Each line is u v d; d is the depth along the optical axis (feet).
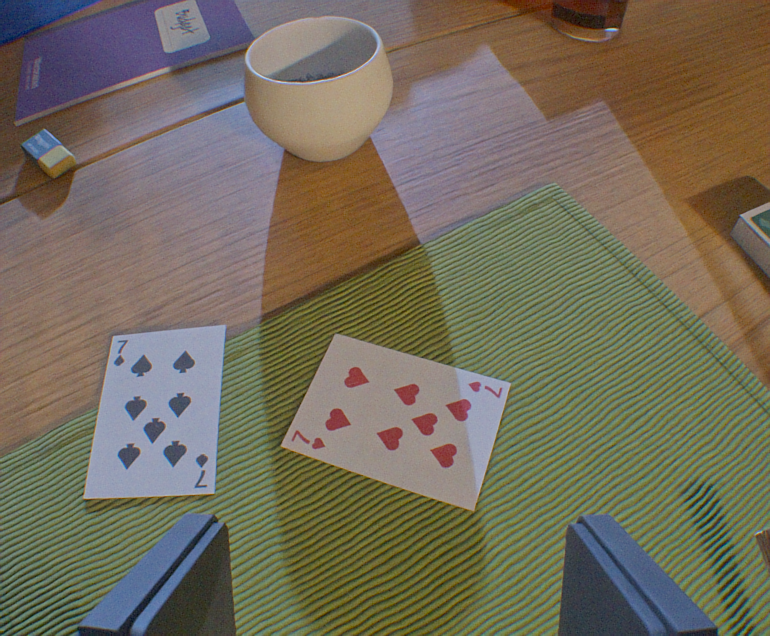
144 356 0.928
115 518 0.773
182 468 0.814
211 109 1.345
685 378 0.865
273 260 1.051
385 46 1.471
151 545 0.751
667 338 0.909
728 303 0.955
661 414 0.833
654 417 0.831
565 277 0.989
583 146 1.205
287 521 0.768
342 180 1.166
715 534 0.723
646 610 0.208
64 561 0.736
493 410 0.850
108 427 0.854
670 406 0.839
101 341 0.963
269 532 0.760
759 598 0.668
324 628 0.686
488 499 0.775
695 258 1.016
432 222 1.088
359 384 0.884
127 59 1.501
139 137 1.299
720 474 0.772
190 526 0.289
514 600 0.696
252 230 1.097
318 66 1.253
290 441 0.831
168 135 1.293
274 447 0.832
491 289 0.980
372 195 1.137
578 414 0.841
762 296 0.960
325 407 0.864
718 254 1.020
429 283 0.993
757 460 0.779
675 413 0.832
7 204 1.194
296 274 1.029
